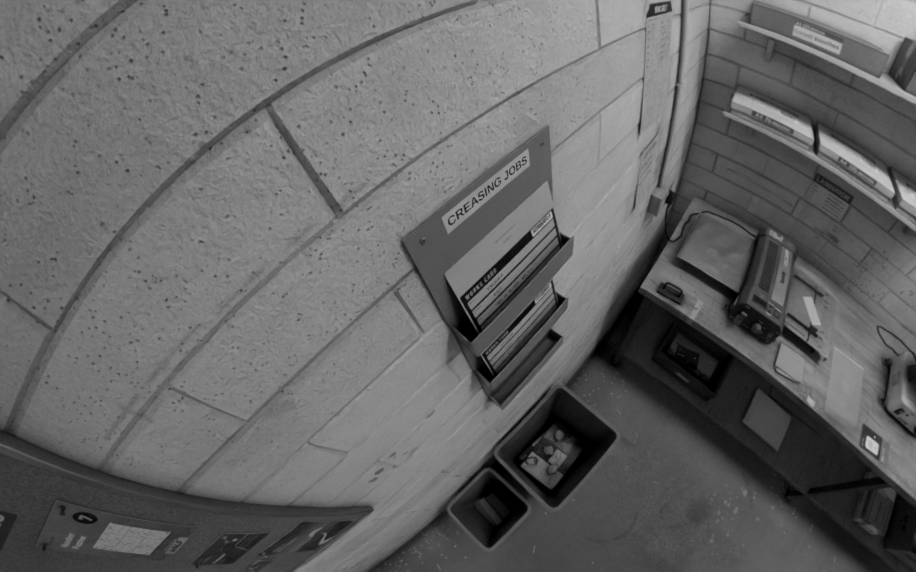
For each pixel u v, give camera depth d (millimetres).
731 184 1054
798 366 655
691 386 1275
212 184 166
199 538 287
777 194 862
